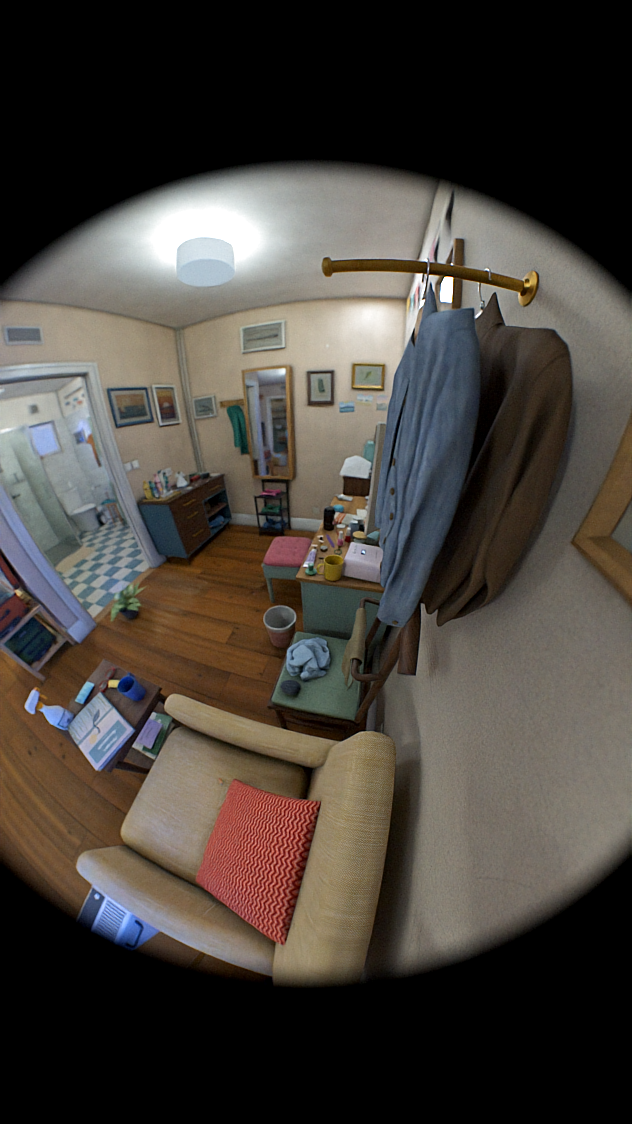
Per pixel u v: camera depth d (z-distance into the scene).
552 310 0.121
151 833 0.426
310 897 0.211
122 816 0.645
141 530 2.045
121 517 3.437
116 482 1.690
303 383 1.879
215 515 2.853
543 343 0.101
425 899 0.160
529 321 0.167
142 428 1.748
